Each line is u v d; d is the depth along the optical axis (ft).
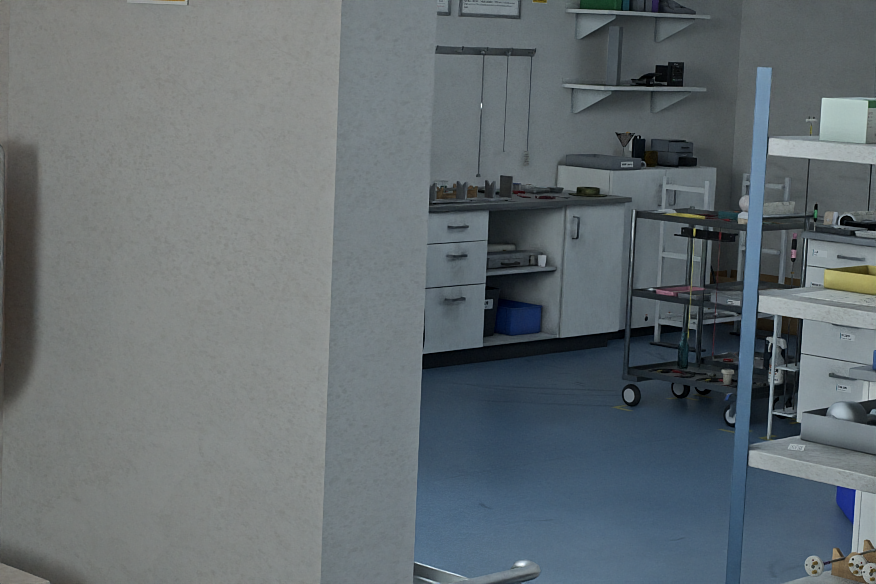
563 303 34.689
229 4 8.004
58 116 8.845
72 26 8.735
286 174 7.828
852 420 14.333
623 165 36.310
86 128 8.708
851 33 38.507
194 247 8.246
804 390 27.968
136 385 8.570
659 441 27.883
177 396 8.380
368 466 7.937
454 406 29.778
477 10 35.020
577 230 34.540
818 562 14.557
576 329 35.000
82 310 8.807
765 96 13.716
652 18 38.337
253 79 7.930
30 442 9.141
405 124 7.859
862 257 27.197
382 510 8.020
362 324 7.825
